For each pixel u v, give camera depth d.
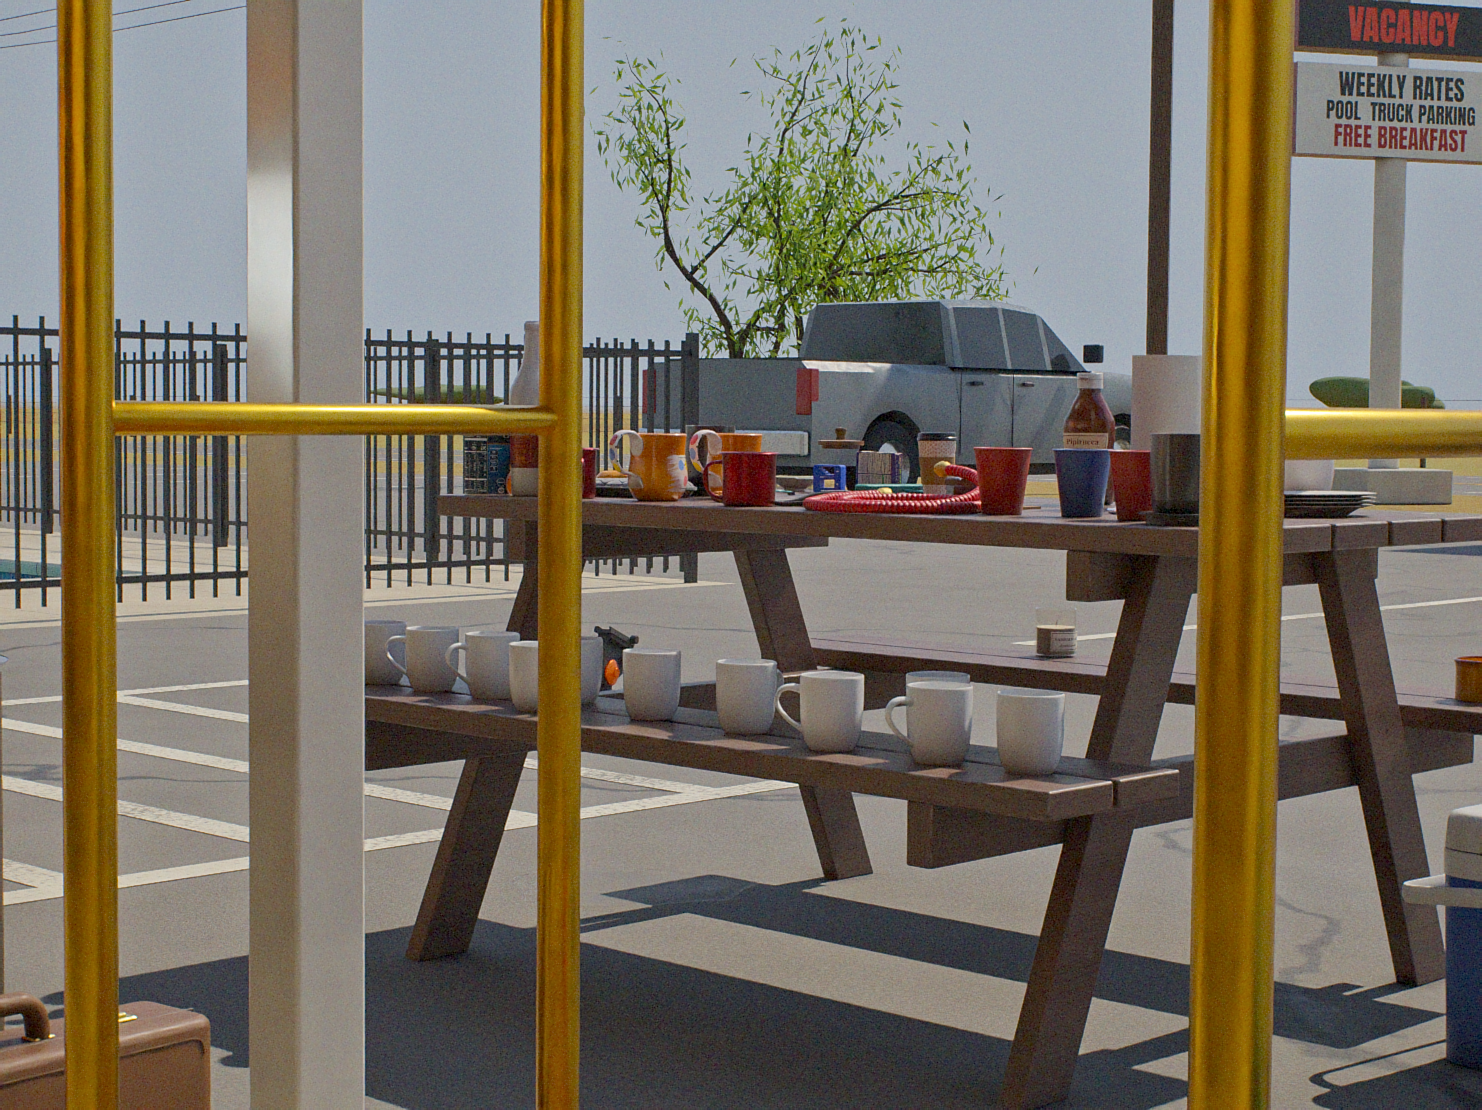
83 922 1.748
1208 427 1.117
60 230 1.727
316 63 2.533
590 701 3.629
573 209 2.061
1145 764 3.198
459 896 3.910
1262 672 1.114
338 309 2.567
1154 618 3.197
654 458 3.814
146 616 10.202
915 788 2.955
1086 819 3.128
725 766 3.176
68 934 1.752
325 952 2.595
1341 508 3.434
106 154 1.726
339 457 2.577
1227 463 1.109
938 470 3.674
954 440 3.942
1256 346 1.104
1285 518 3.395
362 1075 2.638
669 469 3.817
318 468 2.559
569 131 2.055
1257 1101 1.127
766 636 4.404
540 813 2.095
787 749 3.155
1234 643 1.112
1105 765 3.036
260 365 2.575
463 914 3.917
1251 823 1.117
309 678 2.563
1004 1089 3.067
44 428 9.839
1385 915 3.727
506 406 2.035
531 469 3.970
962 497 3.490
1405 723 3.711
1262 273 1.102
